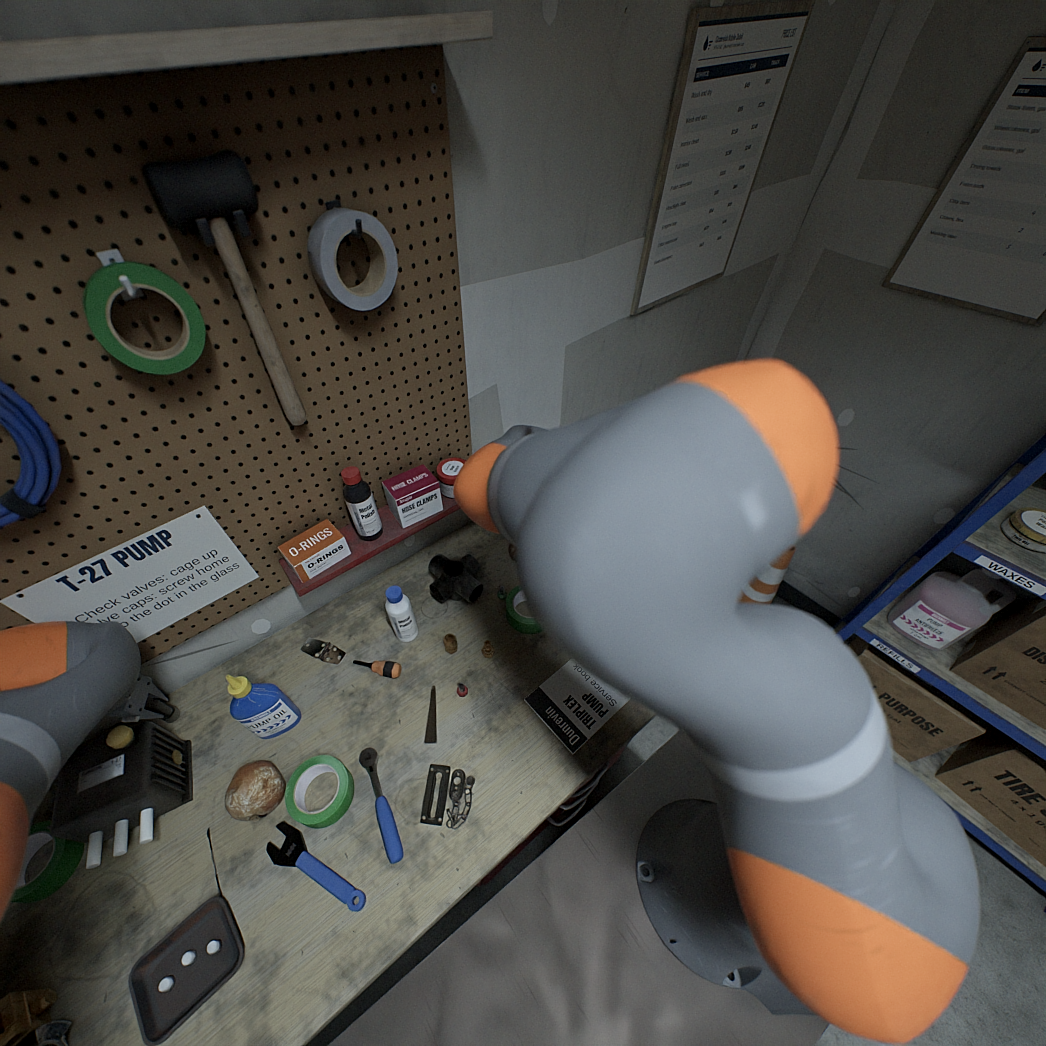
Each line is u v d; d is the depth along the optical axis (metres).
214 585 0.846
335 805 0.771
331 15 0.511
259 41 0.404
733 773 0.326
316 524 0.907
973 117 1.041
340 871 0.748
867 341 1.393
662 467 0.228
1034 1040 1.192
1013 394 1.200
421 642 1.017
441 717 0.906
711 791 0.790
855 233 1.296
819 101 1.094
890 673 1.415
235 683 0.752
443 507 0.978
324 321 0.682
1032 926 1.335
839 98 1.132
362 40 0.444
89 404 0.570
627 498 0.229
